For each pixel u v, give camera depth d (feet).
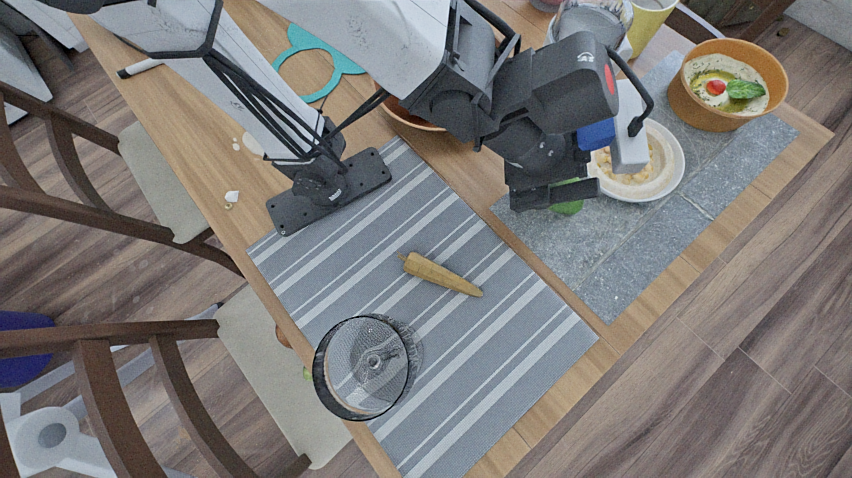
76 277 4.356
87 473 2.106
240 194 1.800
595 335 1.466
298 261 1.653
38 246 4.528
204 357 3.947
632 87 1.039
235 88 0.866
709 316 3.758
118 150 3.137
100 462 2.145
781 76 1.644
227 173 1.845
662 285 1.525
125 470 1.445
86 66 5.492
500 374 1.442
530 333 1.486
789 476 3.270
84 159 4.924
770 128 1.733
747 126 1.744
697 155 1.710
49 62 5.568
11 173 1.980
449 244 1.635
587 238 1.611
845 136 4.327
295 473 2.027
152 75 2.097
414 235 1.662
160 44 0.781
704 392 3.532
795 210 4.069
